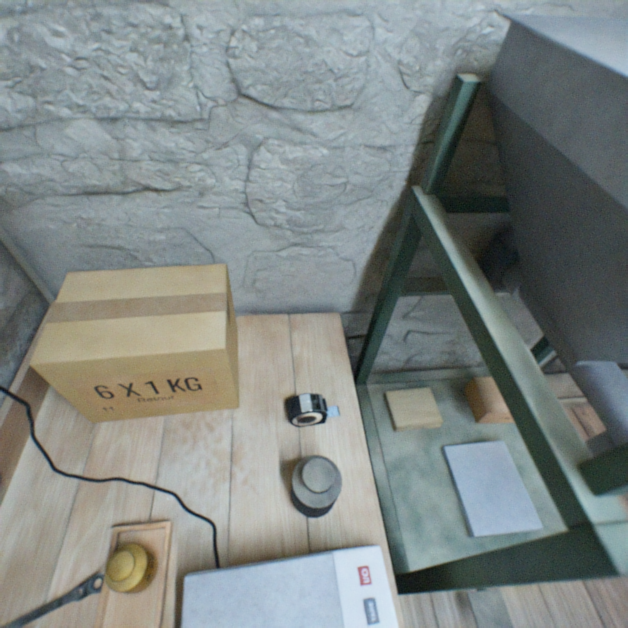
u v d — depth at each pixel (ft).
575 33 1.375
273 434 2.575
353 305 3.422
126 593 1.941
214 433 2.559
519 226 2.130
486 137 2.241
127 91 1.844
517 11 1.756
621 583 4.496
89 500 2.242
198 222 2.517
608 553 1.018
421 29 1.775
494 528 3.116
